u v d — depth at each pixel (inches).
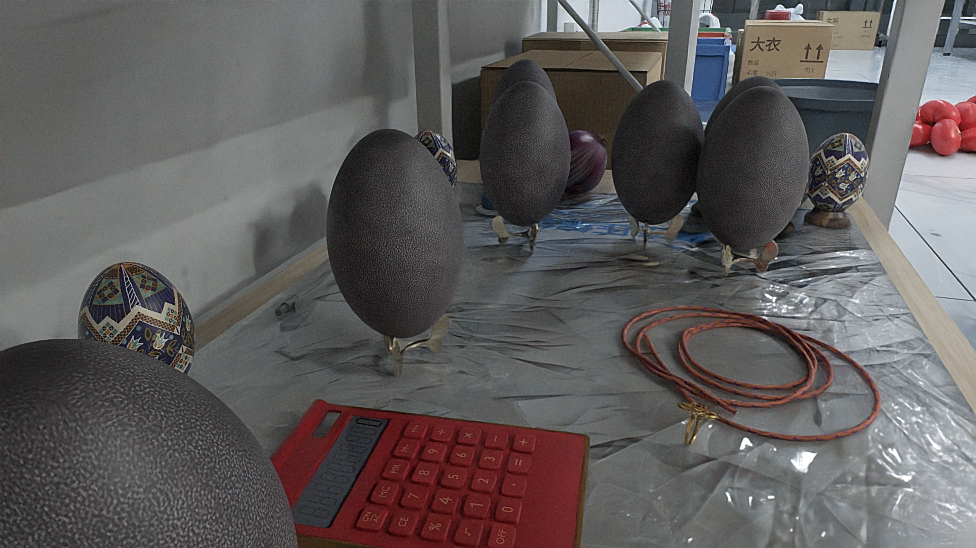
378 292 15.35
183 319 14.74
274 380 17.00
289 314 20.47
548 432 14.18
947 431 14.85
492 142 23.42
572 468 13.10
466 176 35.86
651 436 14.76
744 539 12.04
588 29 38.24
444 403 16.08
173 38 22.53
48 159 18.64
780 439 14.67
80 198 19.76
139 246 22.11
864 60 171.99
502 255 25.02
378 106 37.54
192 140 23.91
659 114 23.01
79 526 5.50
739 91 23.42
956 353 18.12
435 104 37.32
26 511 5.37
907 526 12.23
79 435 5.65
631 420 15.39
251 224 27.70
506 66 44.05
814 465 13.89
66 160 19.18
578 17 38.17
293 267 24.12
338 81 33.10
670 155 23.08
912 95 30.29
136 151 21.56
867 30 198.31
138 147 21.62
